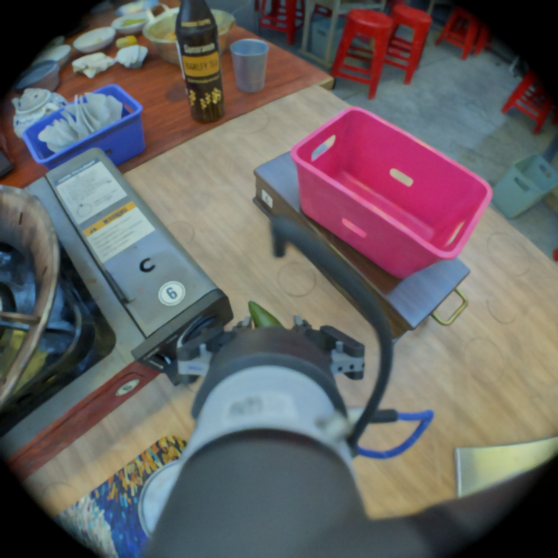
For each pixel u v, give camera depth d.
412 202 0.341
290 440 0.079
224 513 0.054
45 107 0.436
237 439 0.080
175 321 0.255
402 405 0.318
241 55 0.522
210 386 0.126
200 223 0.414
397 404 0.318
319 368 0.128
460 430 0.306
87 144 0.406
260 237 0.409
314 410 0.101
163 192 0.437
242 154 0.482
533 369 0.341
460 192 0.295
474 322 0.367
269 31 2.299
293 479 0.064
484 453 0.287
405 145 0.305
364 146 0.338
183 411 0.304
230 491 0.060
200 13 0.377
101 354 0.240
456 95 2.011
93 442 0.282
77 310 0.238
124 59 0.612
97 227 0.294
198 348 0.207
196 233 0.406
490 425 0.309
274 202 0.390
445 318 0.368
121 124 0.422
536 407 0.318
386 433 0.304
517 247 0.428
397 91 1.952
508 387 0.330
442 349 0.349
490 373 0.337
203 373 0.195
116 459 0.277
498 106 2.014
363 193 0.367
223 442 0.080
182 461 0.087
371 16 1.559
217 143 0.491
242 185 0.450
